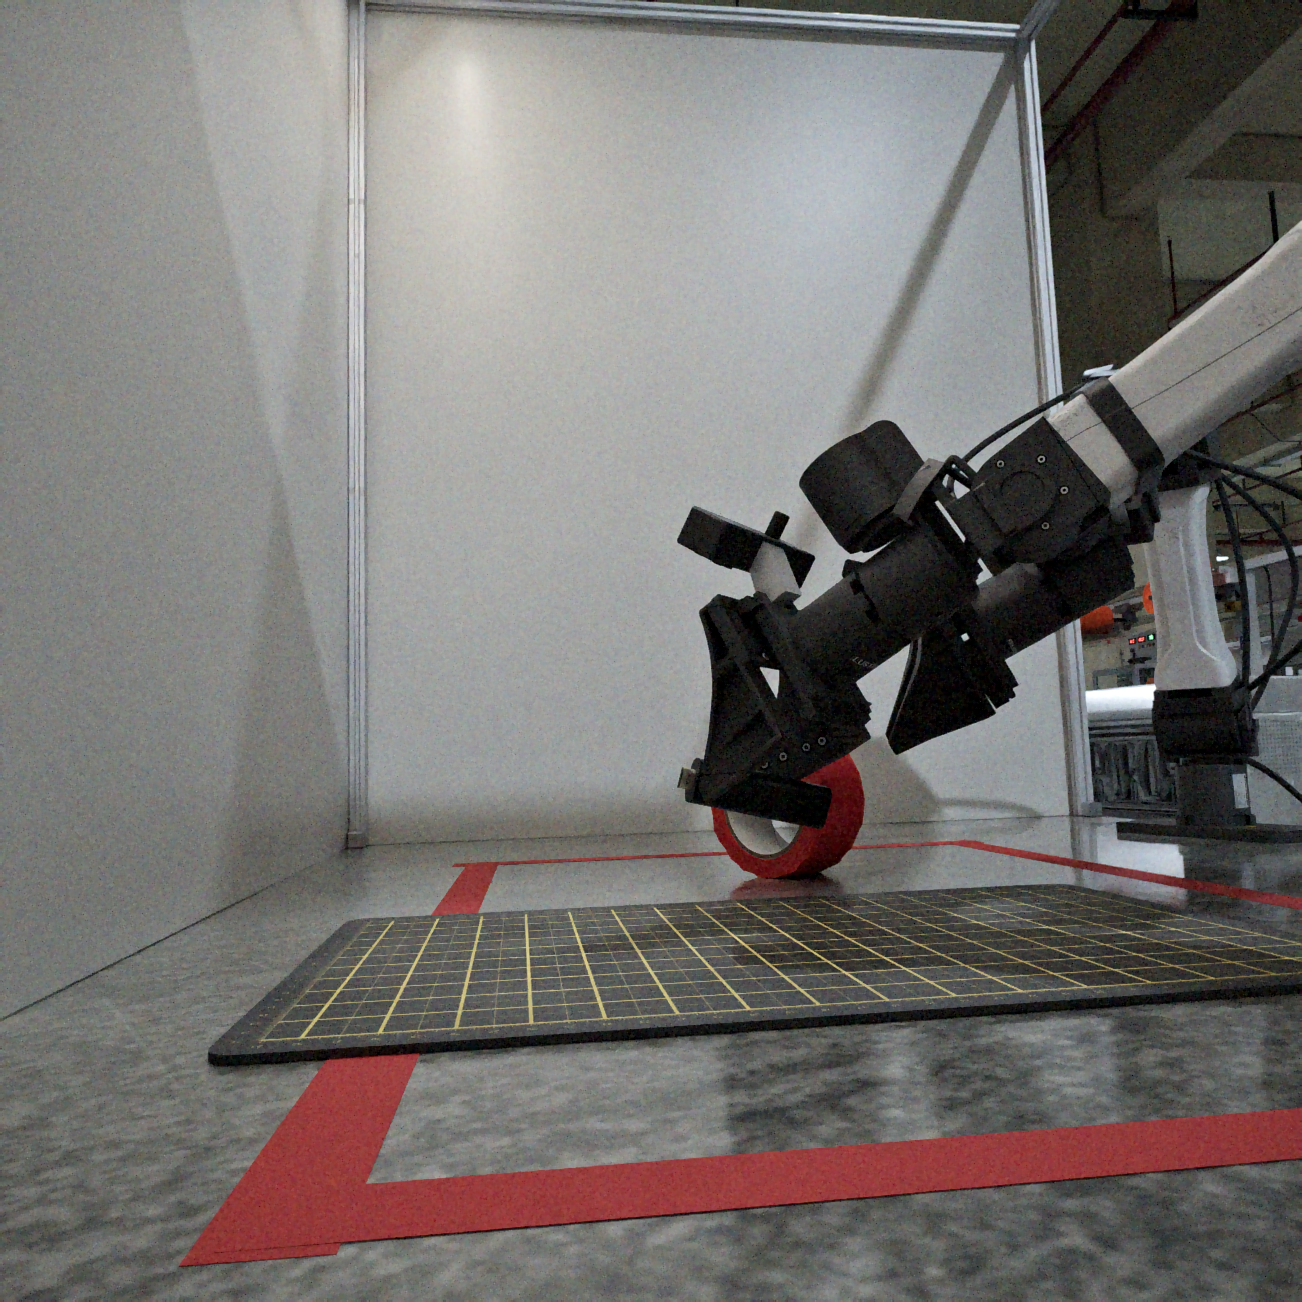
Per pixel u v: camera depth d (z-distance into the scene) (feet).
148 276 1.940
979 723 4.544
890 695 4.508
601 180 4.603
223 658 2.394
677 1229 0.686
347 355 4.291
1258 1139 0.803
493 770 4.263
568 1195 0.743
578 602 4.383
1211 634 3.238
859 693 2.280
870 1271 0.622
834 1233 0.673
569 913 2.053
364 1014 1.267
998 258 4.803
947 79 4.872
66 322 1.577
